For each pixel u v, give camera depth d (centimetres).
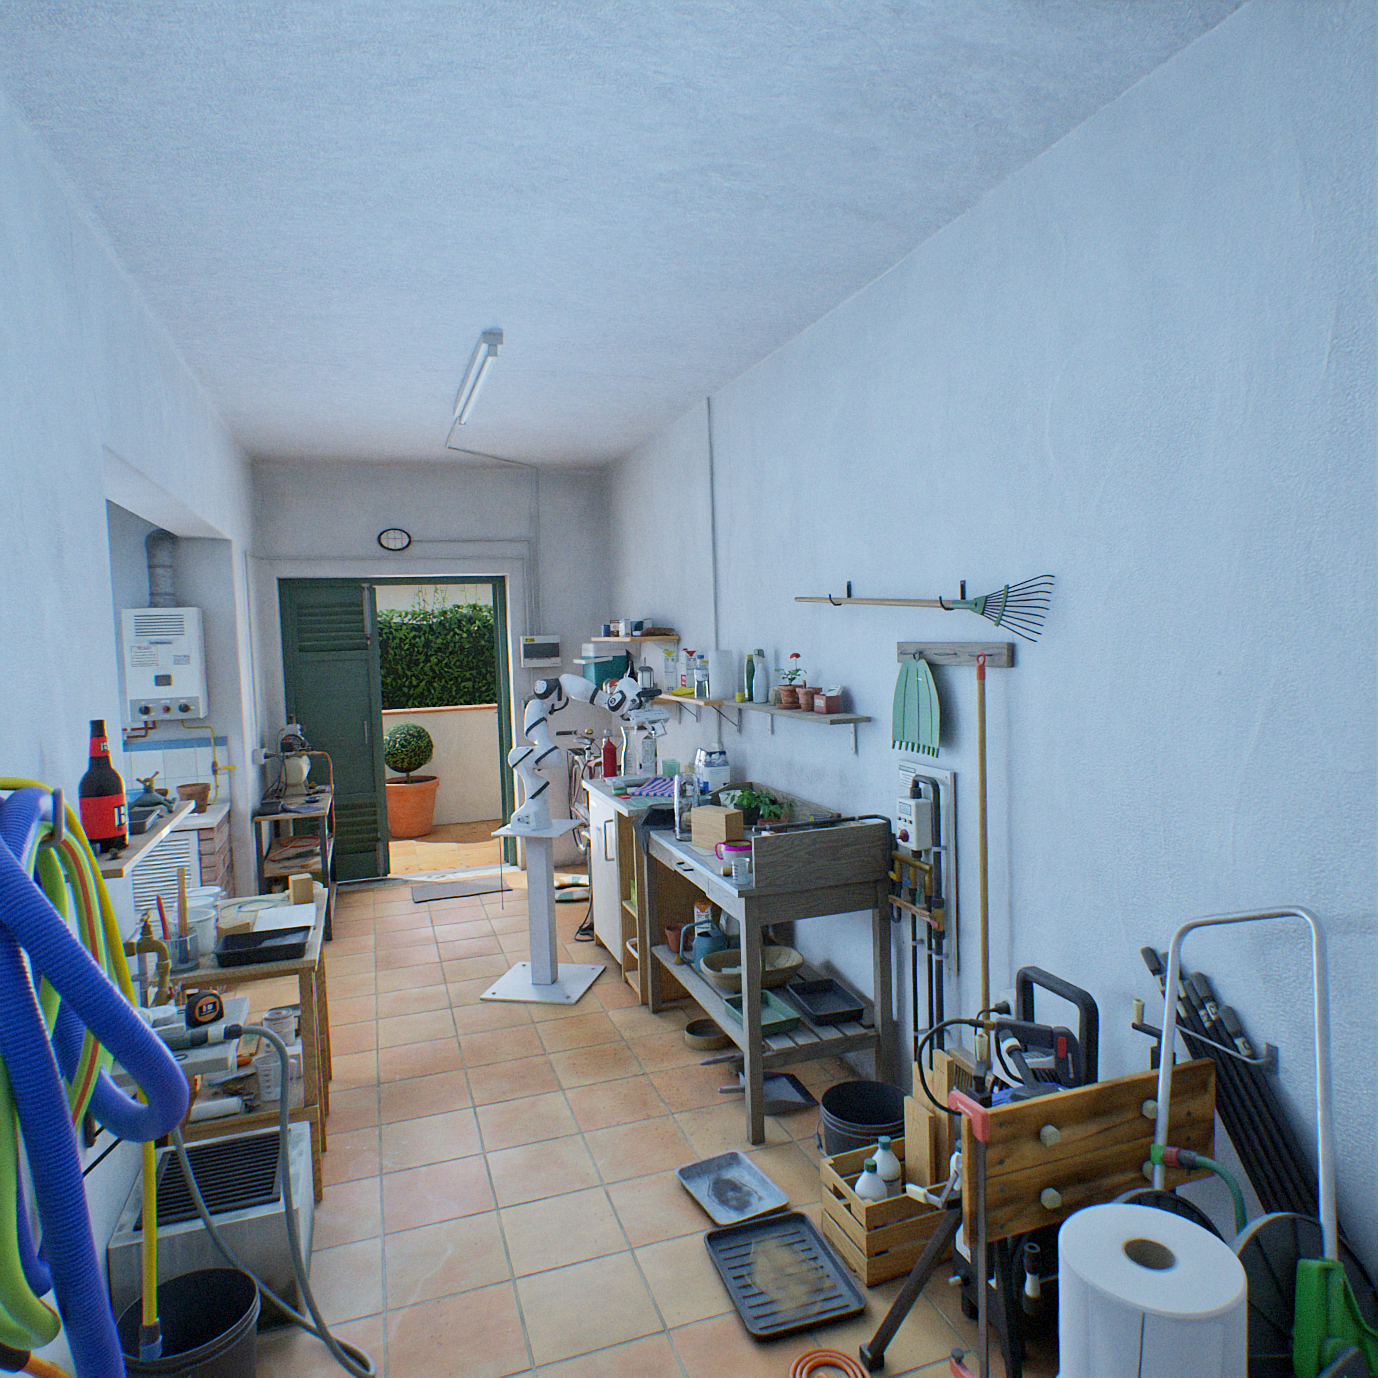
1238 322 186.3
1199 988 202.5
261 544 611.0
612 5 173.4
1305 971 182.0
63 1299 116.4
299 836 617.7
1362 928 171.1
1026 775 257.4
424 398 455.6
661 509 556.5
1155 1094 191.3
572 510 676.5
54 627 207.8
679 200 252.6
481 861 708.3
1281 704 184.3
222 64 186.8
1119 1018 228.6
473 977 469.3
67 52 180.9
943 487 286.4
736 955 378.3
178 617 476.0
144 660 471.9
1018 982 235.9
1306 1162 179.7
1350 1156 175.3
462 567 653.3
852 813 352.1
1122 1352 118.9
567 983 453.8
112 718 250.6
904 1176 271.5
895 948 327.5
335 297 315.9
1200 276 193.2
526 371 414.6
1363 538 167.3
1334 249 167.1
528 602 669.1
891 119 216.3
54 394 216.7
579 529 678.7
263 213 252.3
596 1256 257.2
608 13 175.5
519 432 538.4
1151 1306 118.0
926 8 177.2
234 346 366.0
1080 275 224.6
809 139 224.5
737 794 429.4
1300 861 181.8
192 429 395.6
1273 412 181.5
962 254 268.7
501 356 390.5
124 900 253.4
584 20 176.8
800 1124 321.5
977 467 269.9
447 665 926.9
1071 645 238.0
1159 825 214.3
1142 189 205.0
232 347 367.2
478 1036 400.3
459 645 923.7
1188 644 204.2
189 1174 226.8
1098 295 220.2
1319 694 176.7
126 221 254.9
